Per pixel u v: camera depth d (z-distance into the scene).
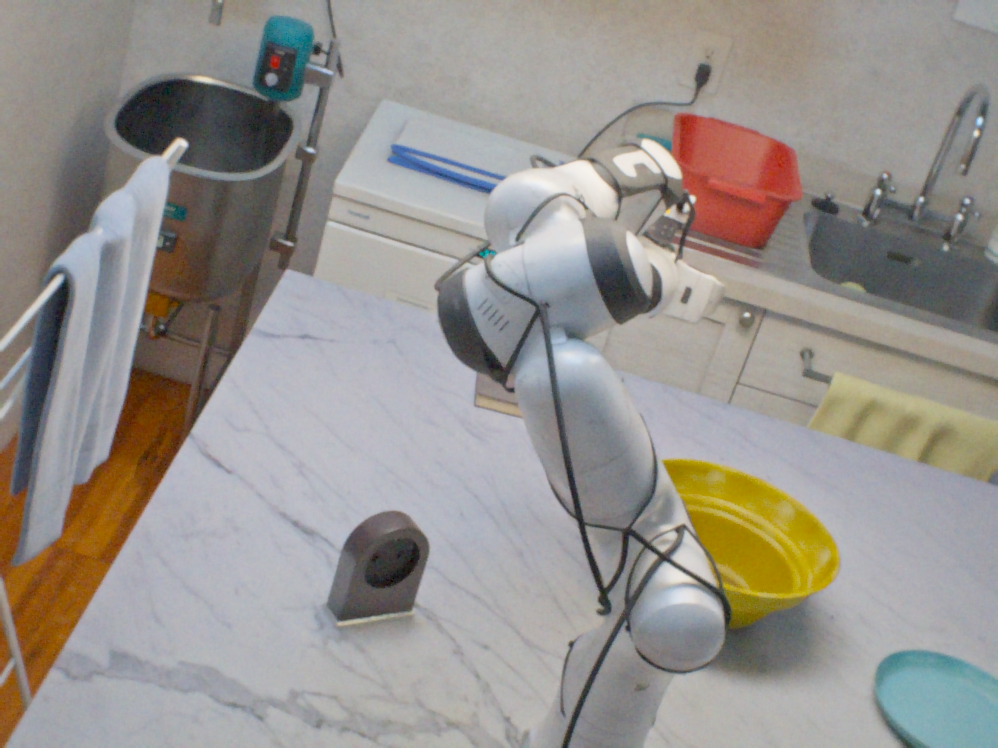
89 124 3.480
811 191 3.562
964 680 2.342
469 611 2.180
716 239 3.165
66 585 3.192
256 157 3.441
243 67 3.595
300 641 2.032
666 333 3.122
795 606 2.407
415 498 2.379
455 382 2.711
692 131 3.376
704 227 3.148
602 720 1.779
